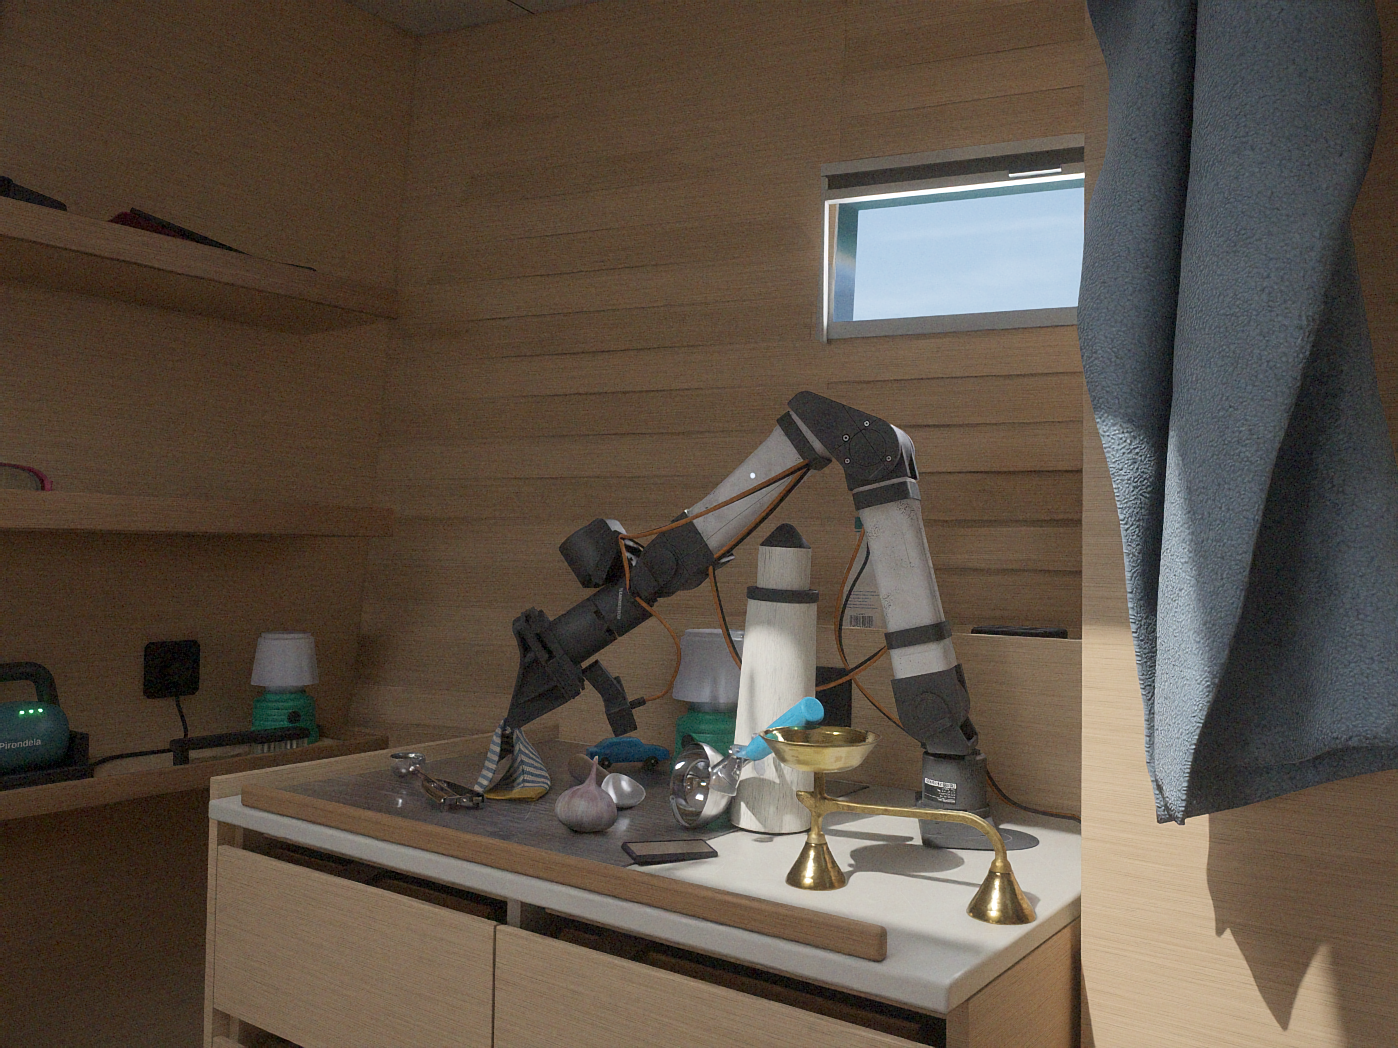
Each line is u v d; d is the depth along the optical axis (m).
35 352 1.594
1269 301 0.672
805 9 1.842
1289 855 0.814
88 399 1.652
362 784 1.288
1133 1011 0.873
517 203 2.017
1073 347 1.631
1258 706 0.749
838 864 0.991
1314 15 0.684
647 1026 0.870
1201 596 0.693
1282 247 0.674
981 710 1.267
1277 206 0.678
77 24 1.643
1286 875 0.815
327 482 1.975
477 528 1.962
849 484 1.158
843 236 1.797
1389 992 0.776
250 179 1.861
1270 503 0.752
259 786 1.175
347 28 2.014
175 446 1.756
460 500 1.982
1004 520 1.647
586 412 1.912
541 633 1.228
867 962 0.754
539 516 1.921
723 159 1.871
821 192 1.753
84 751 1.499
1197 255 0.715
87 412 1.651
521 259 1.997
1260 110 0.689
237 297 1.653
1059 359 1.636
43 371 1.603
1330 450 0.712
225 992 1.199
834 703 1.366
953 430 1.688
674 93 1.919
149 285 1.585
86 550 1.648
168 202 1.750
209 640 1.799
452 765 1.409
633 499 1.861
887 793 1.290
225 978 1.200
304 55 1.944
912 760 1.314
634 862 0.981
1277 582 0.746
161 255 1.491
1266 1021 0.819
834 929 0.770
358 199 2.030
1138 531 0.757
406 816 1.137
